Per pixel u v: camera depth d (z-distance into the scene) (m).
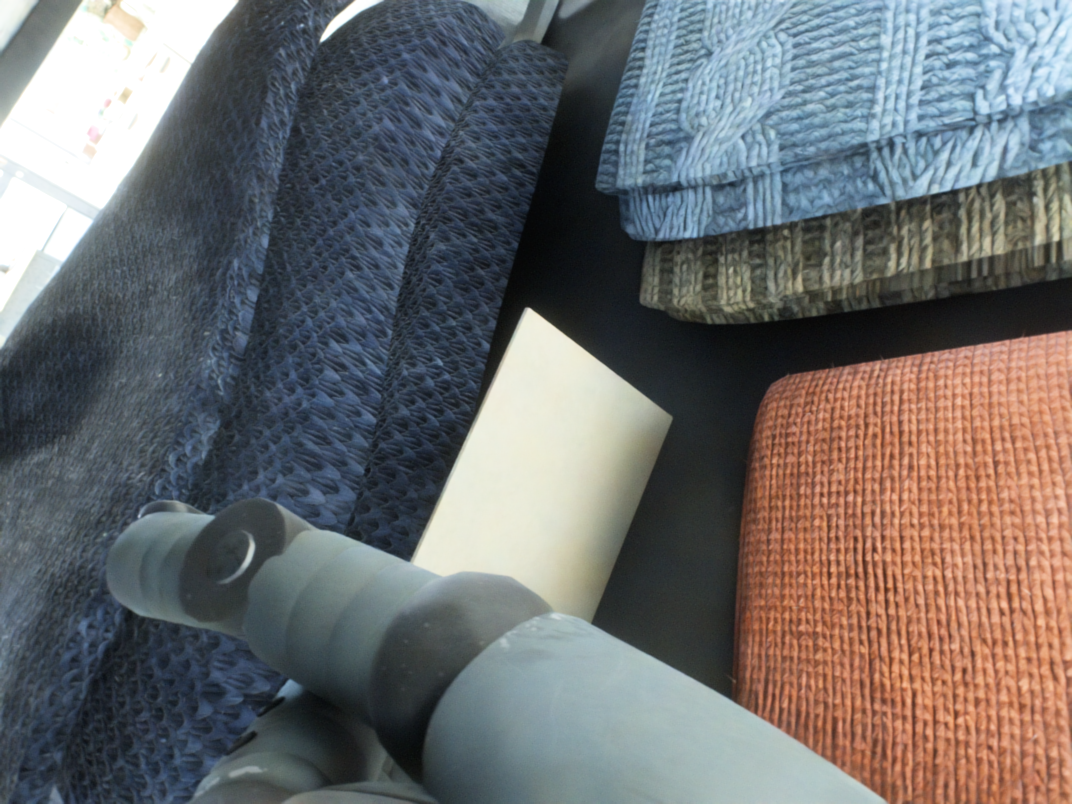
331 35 0.351
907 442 0.152
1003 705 0.121
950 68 0.158
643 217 0.229
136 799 0.240
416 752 0.063
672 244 0.245
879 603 0.141
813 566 0.152
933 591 0.135
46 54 0.500
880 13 0.176
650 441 0.257
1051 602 0.122
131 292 0.329
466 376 0.320
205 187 0.296
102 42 3.851
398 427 0.305
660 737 0.051
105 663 0.260
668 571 0.238
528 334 0.209
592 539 0.243
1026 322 0.194
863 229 0.195
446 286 0.329
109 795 0.241
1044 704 0.118
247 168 0.281
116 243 0.348
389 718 0.064
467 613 0.066
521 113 0.372
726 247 0.227
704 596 0.225
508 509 0.214
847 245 0.197
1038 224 0.165
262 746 0.071
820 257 0.202
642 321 0.298
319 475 0.280
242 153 0.285
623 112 0.234
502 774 0.052
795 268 0.208
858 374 0.174
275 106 0.289
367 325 0.307
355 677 0.069
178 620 0.093
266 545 0.083
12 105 0.484
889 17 0.173
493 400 0.203
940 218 0.181
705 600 0.224
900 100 0.164
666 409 0.269
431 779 0.057
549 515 0.227
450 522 0.200
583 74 0.422
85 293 0.353
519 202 0.353
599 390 0.234
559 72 0.396
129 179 0.362
